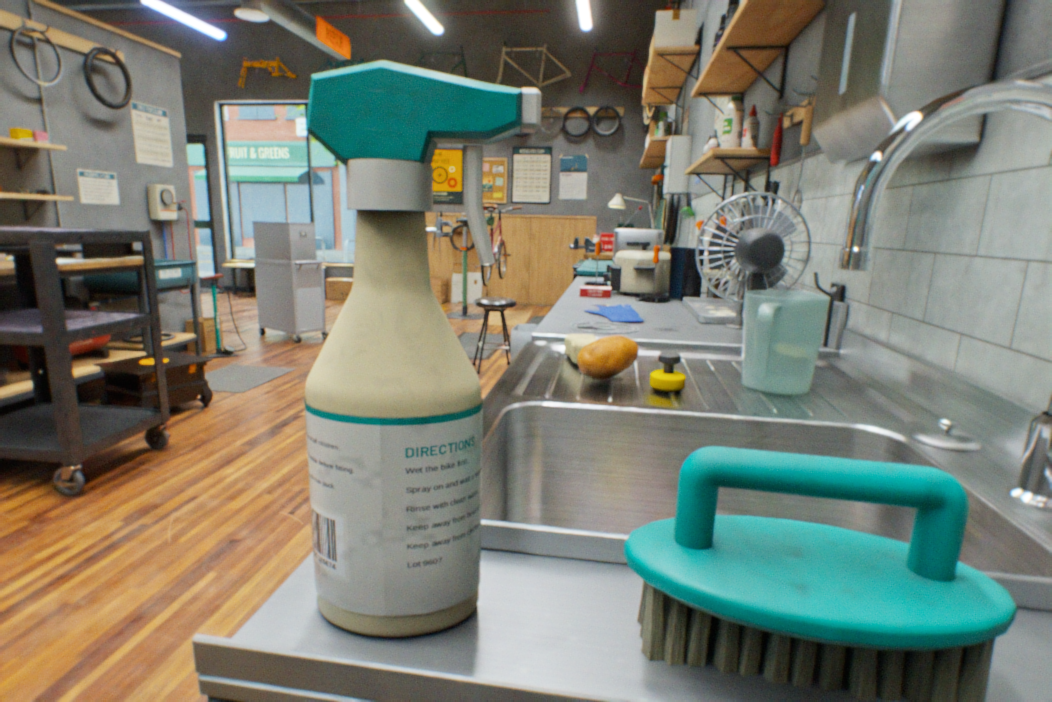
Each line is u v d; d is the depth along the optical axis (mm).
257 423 3342
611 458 810
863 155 908
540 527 358
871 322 1048
